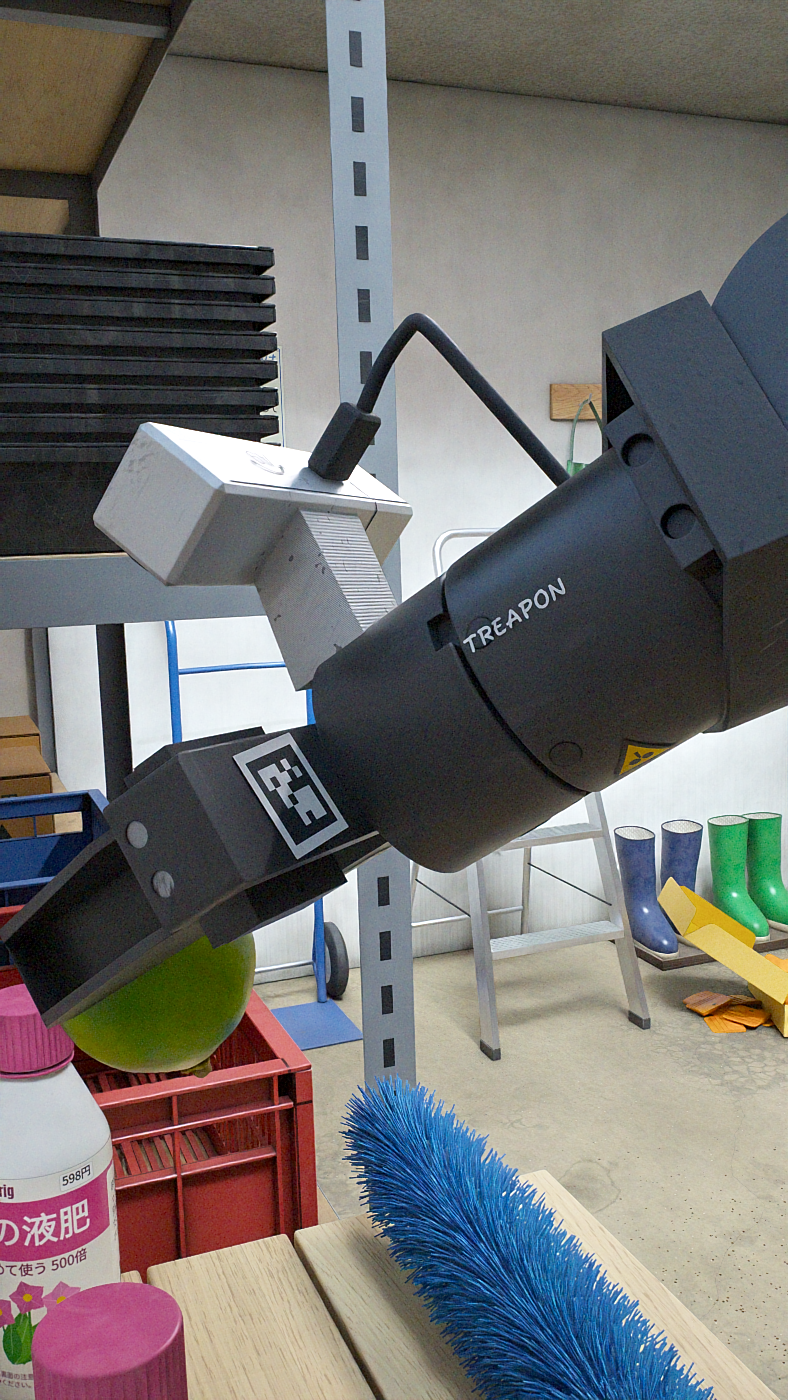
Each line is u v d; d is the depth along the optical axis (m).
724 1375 0.624
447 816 0.246
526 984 3.324
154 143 3.028
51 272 0.744
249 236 3.141
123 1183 0.824
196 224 3.088
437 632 0.245
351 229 0.749
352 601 0.265
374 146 0.749
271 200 3.151
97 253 0.752
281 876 0.234
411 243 3.304
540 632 0.226
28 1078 0.597
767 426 0.194
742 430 0.195
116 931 0.276
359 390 0.763
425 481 3.399
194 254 0.774
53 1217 0.590
